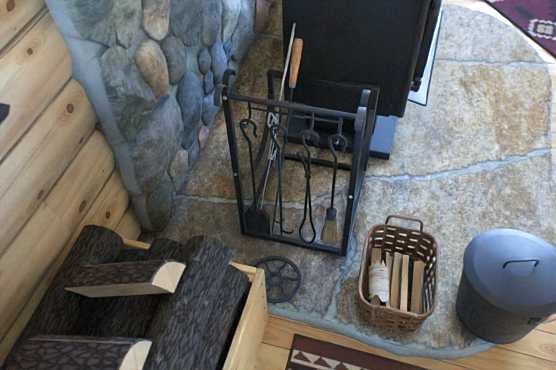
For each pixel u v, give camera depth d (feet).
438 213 6.192
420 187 6.443
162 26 5.177
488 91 7.485
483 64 7.875
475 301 4.827
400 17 5.112
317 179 6.571
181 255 4.368
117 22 4.409
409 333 5.282
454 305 5.464
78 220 4.870
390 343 5.262
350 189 4.946
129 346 3.589
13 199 3.955
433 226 6.080
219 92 4.282
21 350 3.852
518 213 6.160
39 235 4.351
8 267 4.111
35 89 3.963
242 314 4.448
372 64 5.588
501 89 7.500
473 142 6.888
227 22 6.790
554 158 6.887
